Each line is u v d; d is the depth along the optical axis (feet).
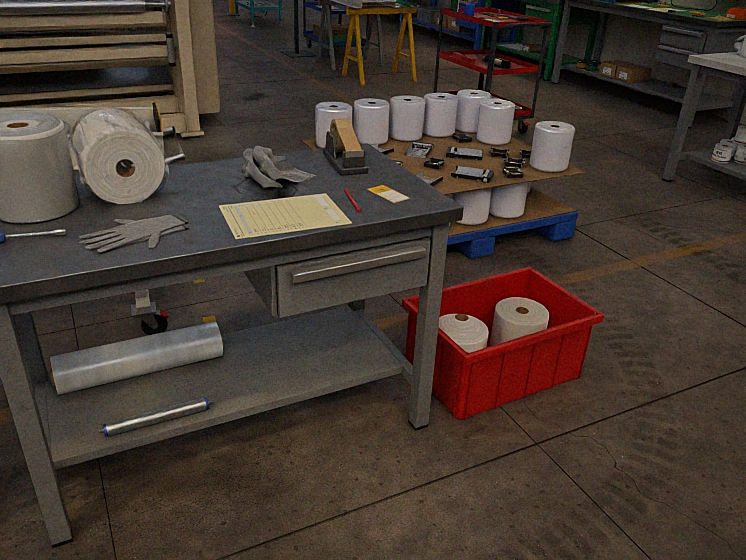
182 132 15.429
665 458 6.854
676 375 8.125
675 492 6.448
